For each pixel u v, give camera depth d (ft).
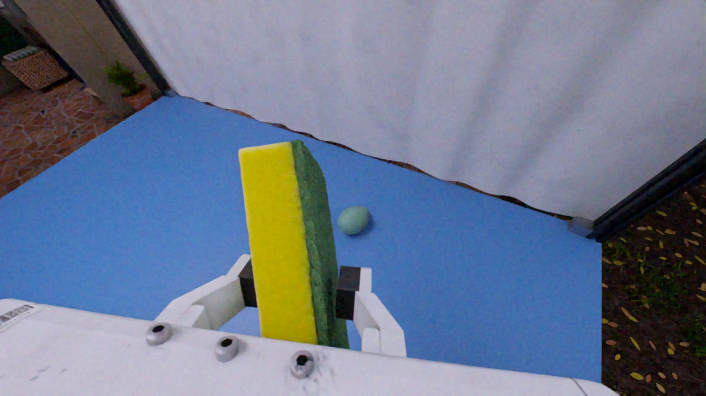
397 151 2.117
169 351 0.212
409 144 2.014
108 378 0.190
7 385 0.182
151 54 3.013
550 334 1.326
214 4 1.903
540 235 1.668
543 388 0.197
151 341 0.213
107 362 0.201
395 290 1.544
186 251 1.855
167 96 3.337
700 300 3.371
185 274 1.742
